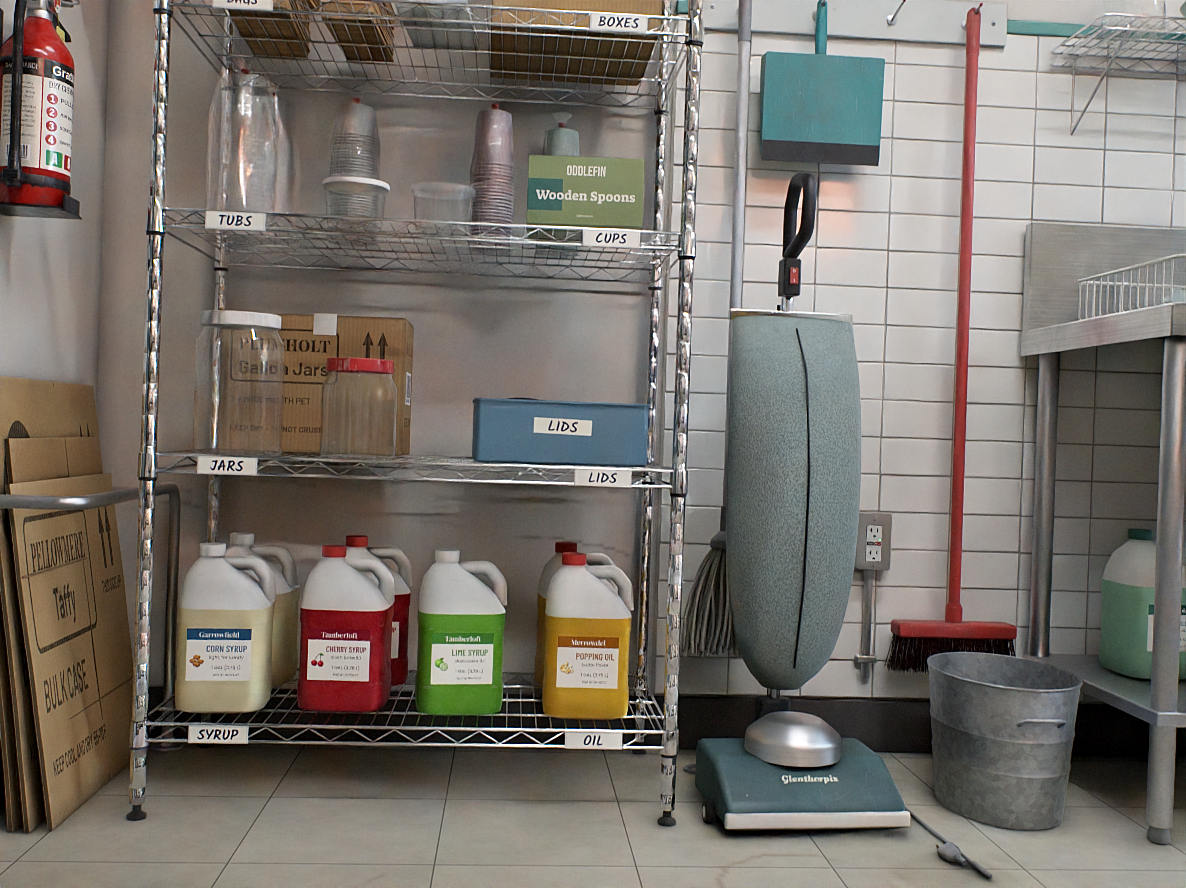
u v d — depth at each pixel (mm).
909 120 2428
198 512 2338
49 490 1941
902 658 2358
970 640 2357
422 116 2364
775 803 1894
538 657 2236
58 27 1859
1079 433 2460
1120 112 2460
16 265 1926
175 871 1666
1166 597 1916
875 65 2326
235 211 1875
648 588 2357
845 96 2326
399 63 2219
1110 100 2459
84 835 1795
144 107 2324
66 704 1912
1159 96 2466
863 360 2425
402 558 2228
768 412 2024
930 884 1716
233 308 2340
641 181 1969
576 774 2202
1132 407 2467
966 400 2372
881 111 2333
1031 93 2446
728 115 2401
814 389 2035
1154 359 2470
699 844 1850
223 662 1932
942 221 2435
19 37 1742
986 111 2440
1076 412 2459
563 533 2391
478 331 2375
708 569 2323
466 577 2003
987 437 2445
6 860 1684
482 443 1963
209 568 1959
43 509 1908
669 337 2396
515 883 1665
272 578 2003
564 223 1969
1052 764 1965
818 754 1963
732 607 2070
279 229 1881
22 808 1794
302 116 2347
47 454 1971
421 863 1729
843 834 1920
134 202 2324
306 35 2187
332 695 1963
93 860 1696
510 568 2384
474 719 2369
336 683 1965
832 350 2082
